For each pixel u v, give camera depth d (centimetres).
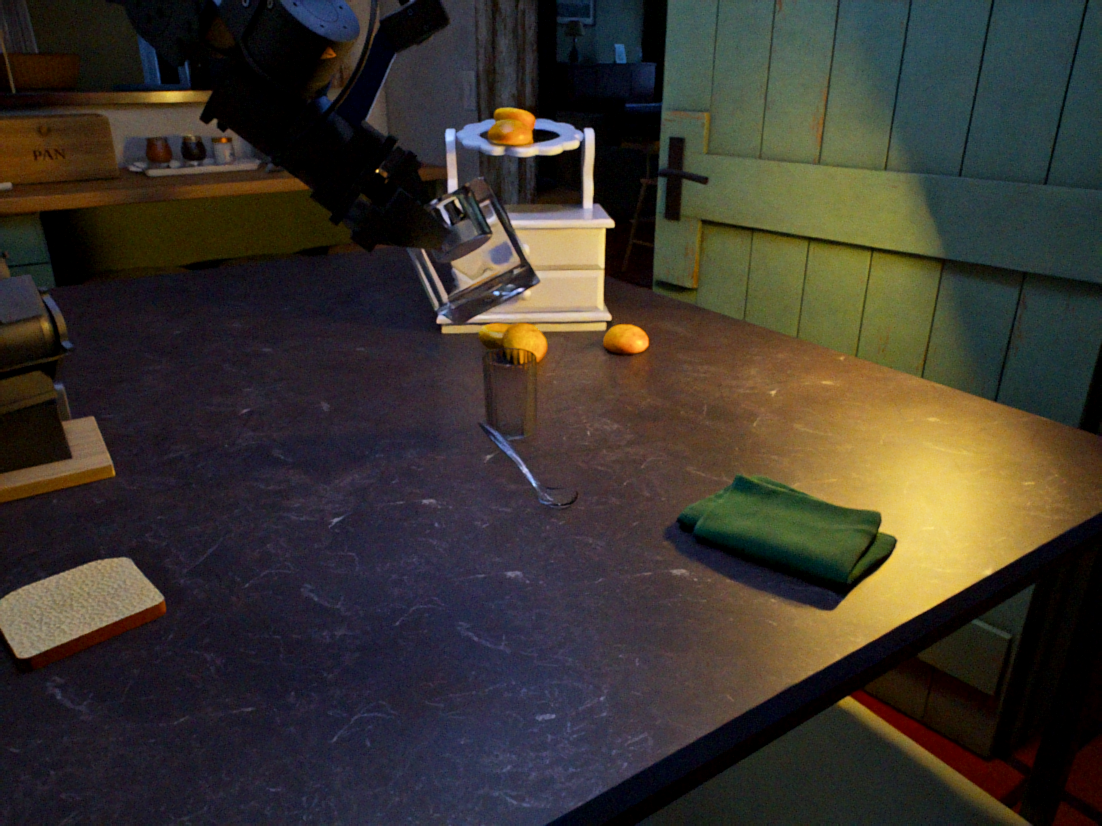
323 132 54.5
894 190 140.7
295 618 69.1
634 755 55.4
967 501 87.6
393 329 144.5
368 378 121.9
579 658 64.4
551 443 101.0
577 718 58.5
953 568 76.0
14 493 87.4
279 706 59.6
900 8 134.0
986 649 149.5
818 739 132.1
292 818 50.8
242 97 52.9
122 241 291.4
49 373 91.1
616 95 1052.9
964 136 131.7
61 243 281.2
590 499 88.0
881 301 149.2
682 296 183.5
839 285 154.5
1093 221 120.2
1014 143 126.7
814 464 95.7
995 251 131.2
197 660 64.2
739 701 60.1
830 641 66.4
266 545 79.6
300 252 327.9
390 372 124.3
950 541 80.3
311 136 54.3
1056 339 129.3
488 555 78.0
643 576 74.8
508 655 64.8
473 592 72.5
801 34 147.6
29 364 86.8
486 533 81.6
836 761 128.0
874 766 127.1
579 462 96.2
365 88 55.2
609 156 645.6
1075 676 107.6
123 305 158.8
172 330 143.9
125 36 768.4
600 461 96.4
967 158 132.2
